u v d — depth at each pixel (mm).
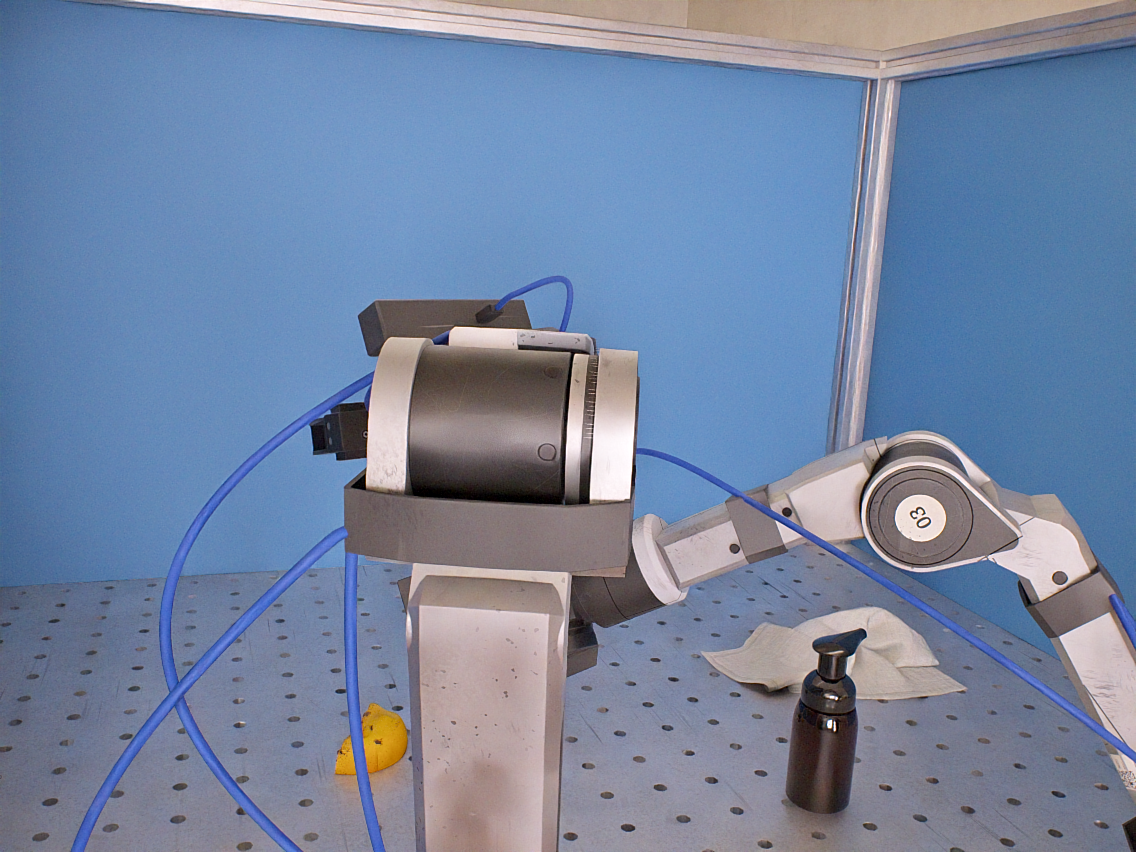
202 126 1271
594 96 1418
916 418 1504
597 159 1439
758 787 941
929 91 1460
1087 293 1201
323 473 1411
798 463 1651
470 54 1354
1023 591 613
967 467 621
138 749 352
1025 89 1286
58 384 1281
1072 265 1221
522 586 341
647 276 1500
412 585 344
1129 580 1153
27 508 1300
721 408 1585
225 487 397
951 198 1422
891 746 1027
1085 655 566
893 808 918
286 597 1328
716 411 1584
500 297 1437
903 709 1107
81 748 947
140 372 1309
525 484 358
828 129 1542
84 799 868
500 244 1421
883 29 3553
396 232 1373
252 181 1302
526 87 1386
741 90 1485
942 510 554
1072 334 1223
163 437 1334
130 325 1293
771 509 591
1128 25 1090
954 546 557
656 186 1475
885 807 919
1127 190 1144
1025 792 955
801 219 1559
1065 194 1229
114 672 1098
